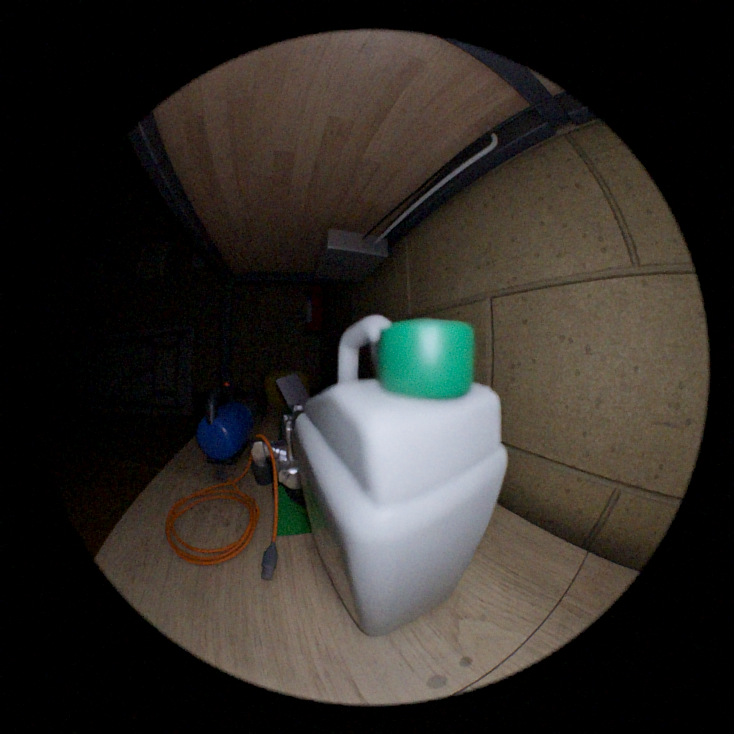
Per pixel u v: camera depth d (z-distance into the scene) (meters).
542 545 0.111
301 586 0.106
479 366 0.292
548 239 0.153
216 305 1.351
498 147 0.135
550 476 0.165
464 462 0.066
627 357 0.088
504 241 0.217
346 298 0.990
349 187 0.320
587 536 0.084
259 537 0.159
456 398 0.072
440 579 0.066
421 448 0.056
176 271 1.136
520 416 0.221
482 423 0.073
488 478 0.069
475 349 0.298
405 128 0.162
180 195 0.179
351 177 0.289
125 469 0.340
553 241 0.148
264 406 0.619
